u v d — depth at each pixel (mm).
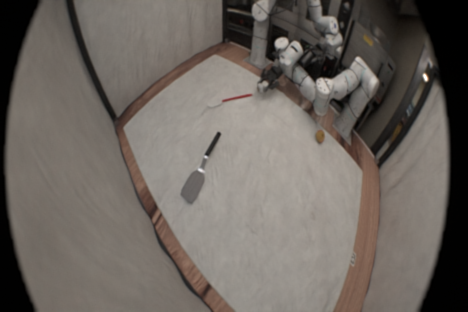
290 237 466
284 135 684
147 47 720
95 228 142
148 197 530
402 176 283
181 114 743
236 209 520
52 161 73
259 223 495
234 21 1601
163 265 333
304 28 1031
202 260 435
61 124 109
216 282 402
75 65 233
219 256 443
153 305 172
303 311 327
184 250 444
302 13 916
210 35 1108
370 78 383
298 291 369
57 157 88
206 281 403
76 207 111
